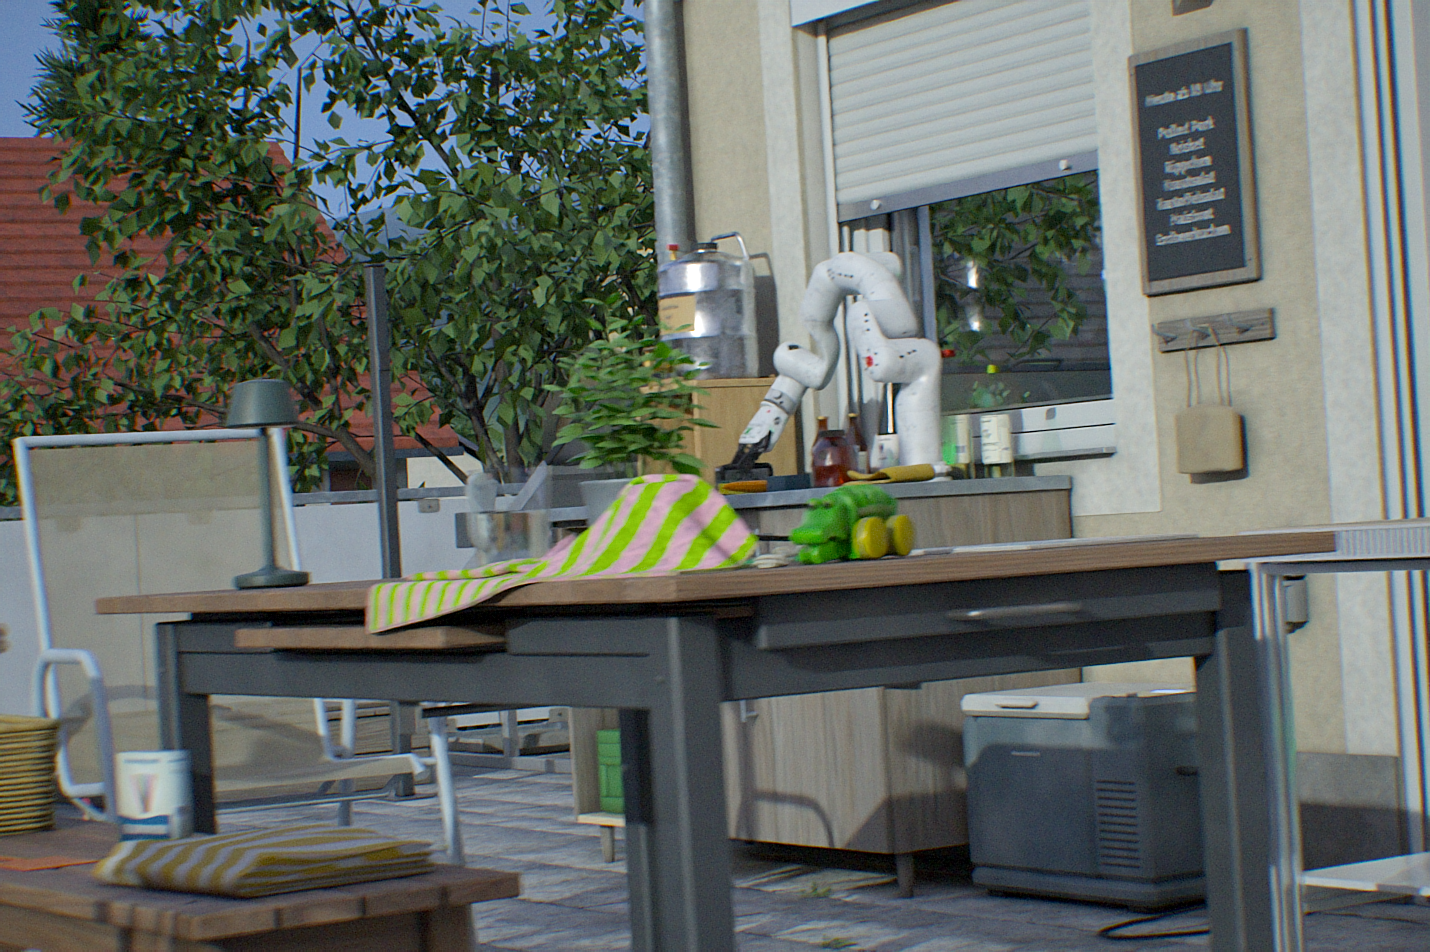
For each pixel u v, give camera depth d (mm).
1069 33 6454
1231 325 5839
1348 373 5668
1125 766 5667
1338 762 5716
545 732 10828
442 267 16916
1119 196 6201
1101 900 5758
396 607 3506
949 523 6177
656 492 3300
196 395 22455
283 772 5170
